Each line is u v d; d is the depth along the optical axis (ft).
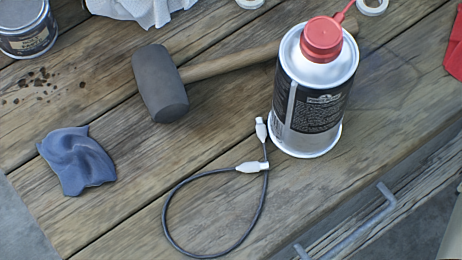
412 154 3.774
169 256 3.261
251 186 3.402
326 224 3.749
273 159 3.460
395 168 3.772
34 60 3.677
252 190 3.394
